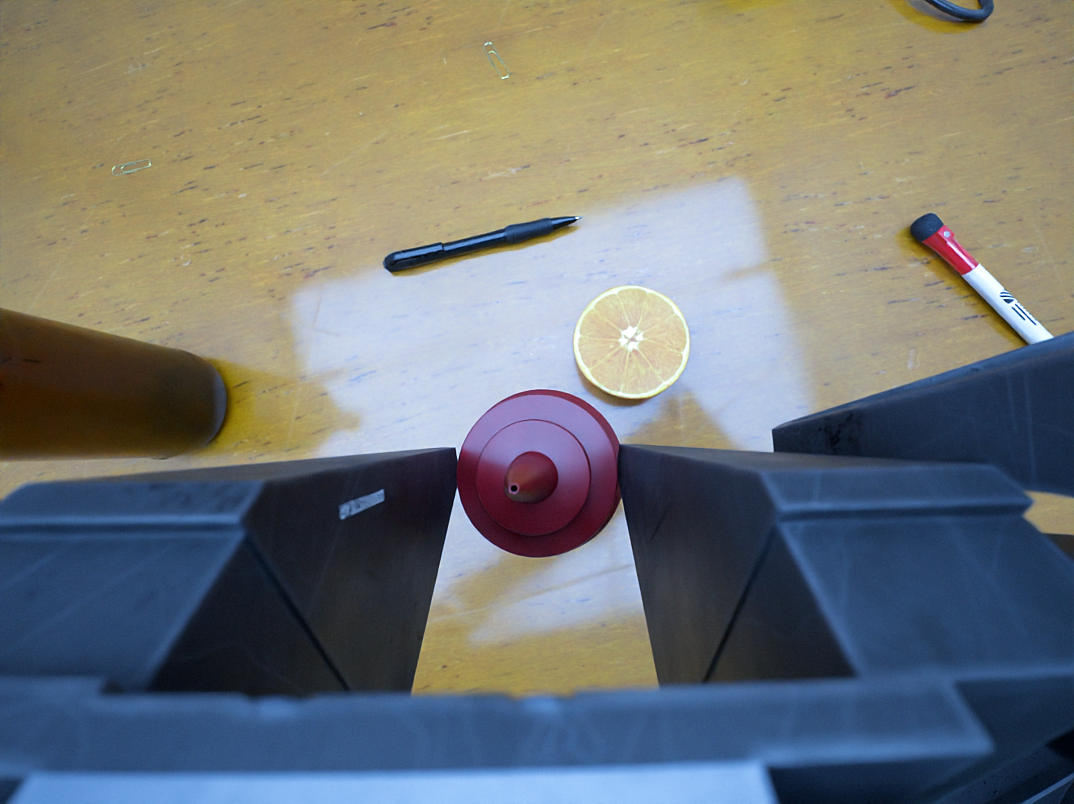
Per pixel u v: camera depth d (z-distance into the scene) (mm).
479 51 329
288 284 321
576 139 317
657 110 316
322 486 54
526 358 305
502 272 312
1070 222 290
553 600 289
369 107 330
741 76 314
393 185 323
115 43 351
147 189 336
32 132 348
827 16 314
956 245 280
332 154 329
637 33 322
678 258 305
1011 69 302
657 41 321
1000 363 71
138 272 330
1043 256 289
